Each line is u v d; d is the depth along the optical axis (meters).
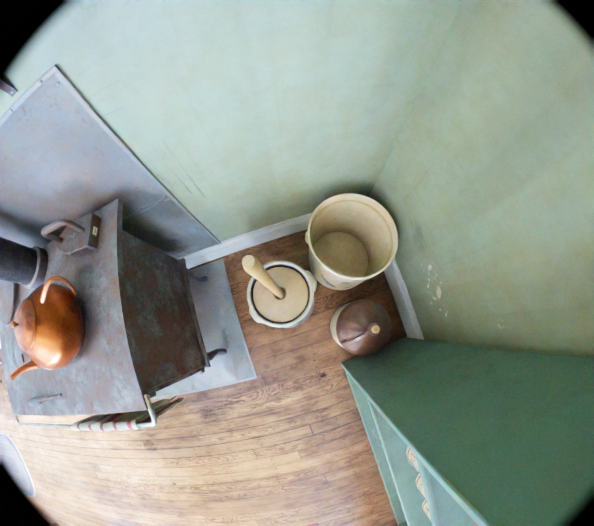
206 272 1.108
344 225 1.084
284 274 0.694
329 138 0.579
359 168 0.780
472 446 0.206
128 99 0.254
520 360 0.334
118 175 0.396
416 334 0.958
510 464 0.139
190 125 0.381
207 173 0.549
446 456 0.214
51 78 0.126
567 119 0.161
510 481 0.118
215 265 1.118
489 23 0.178
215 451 0.896
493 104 0.282
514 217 0.348
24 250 0.301
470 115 0.350
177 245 0.851
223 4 0.174
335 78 0.380
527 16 0.111
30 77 0.098
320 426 0.954
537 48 0.137
